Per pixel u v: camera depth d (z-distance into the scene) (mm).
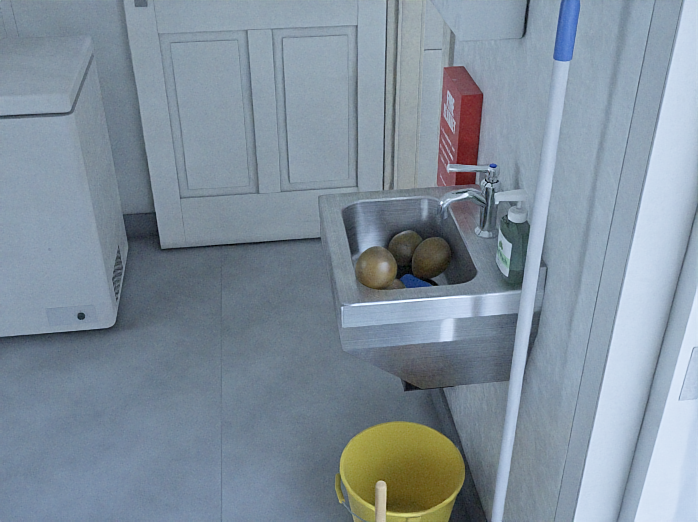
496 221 1660
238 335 2756
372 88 2947
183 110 2903
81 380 2573
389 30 2887
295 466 2275
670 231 1109
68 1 2776
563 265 1364
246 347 2703
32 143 2348
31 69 2440
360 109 2984
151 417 2436
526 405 1619
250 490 2205
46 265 2566
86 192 2464
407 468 2118
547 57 1367
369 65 2899
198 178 3051
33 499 2185
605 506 1404
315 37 2825
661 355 1224
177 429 2394
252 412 2451
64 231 2511
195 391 2528
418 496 2141
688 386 1208
